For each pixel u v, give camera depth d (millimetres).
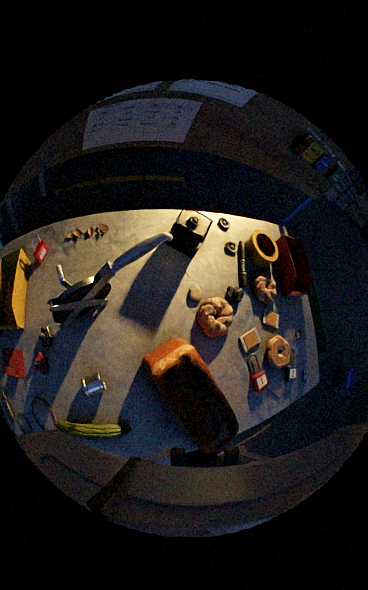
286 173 373
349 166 179
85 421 325
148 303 437
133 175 1471
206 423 294
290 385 513
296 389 518
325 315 1876
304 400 1499
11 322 295
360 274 3073
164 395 323
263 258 524
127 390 378
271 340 495
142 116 188
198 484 54
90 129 166
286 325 555
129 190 1416
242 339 484
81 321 378
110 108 128
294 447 1348
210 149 310
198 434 305
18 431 193
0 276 250
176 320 449
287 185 2410
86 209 1255
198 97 151
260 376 462
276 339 497
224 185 1794
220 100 157
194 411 298
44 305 351
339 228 3057
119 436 322
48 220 1119
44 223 1101
